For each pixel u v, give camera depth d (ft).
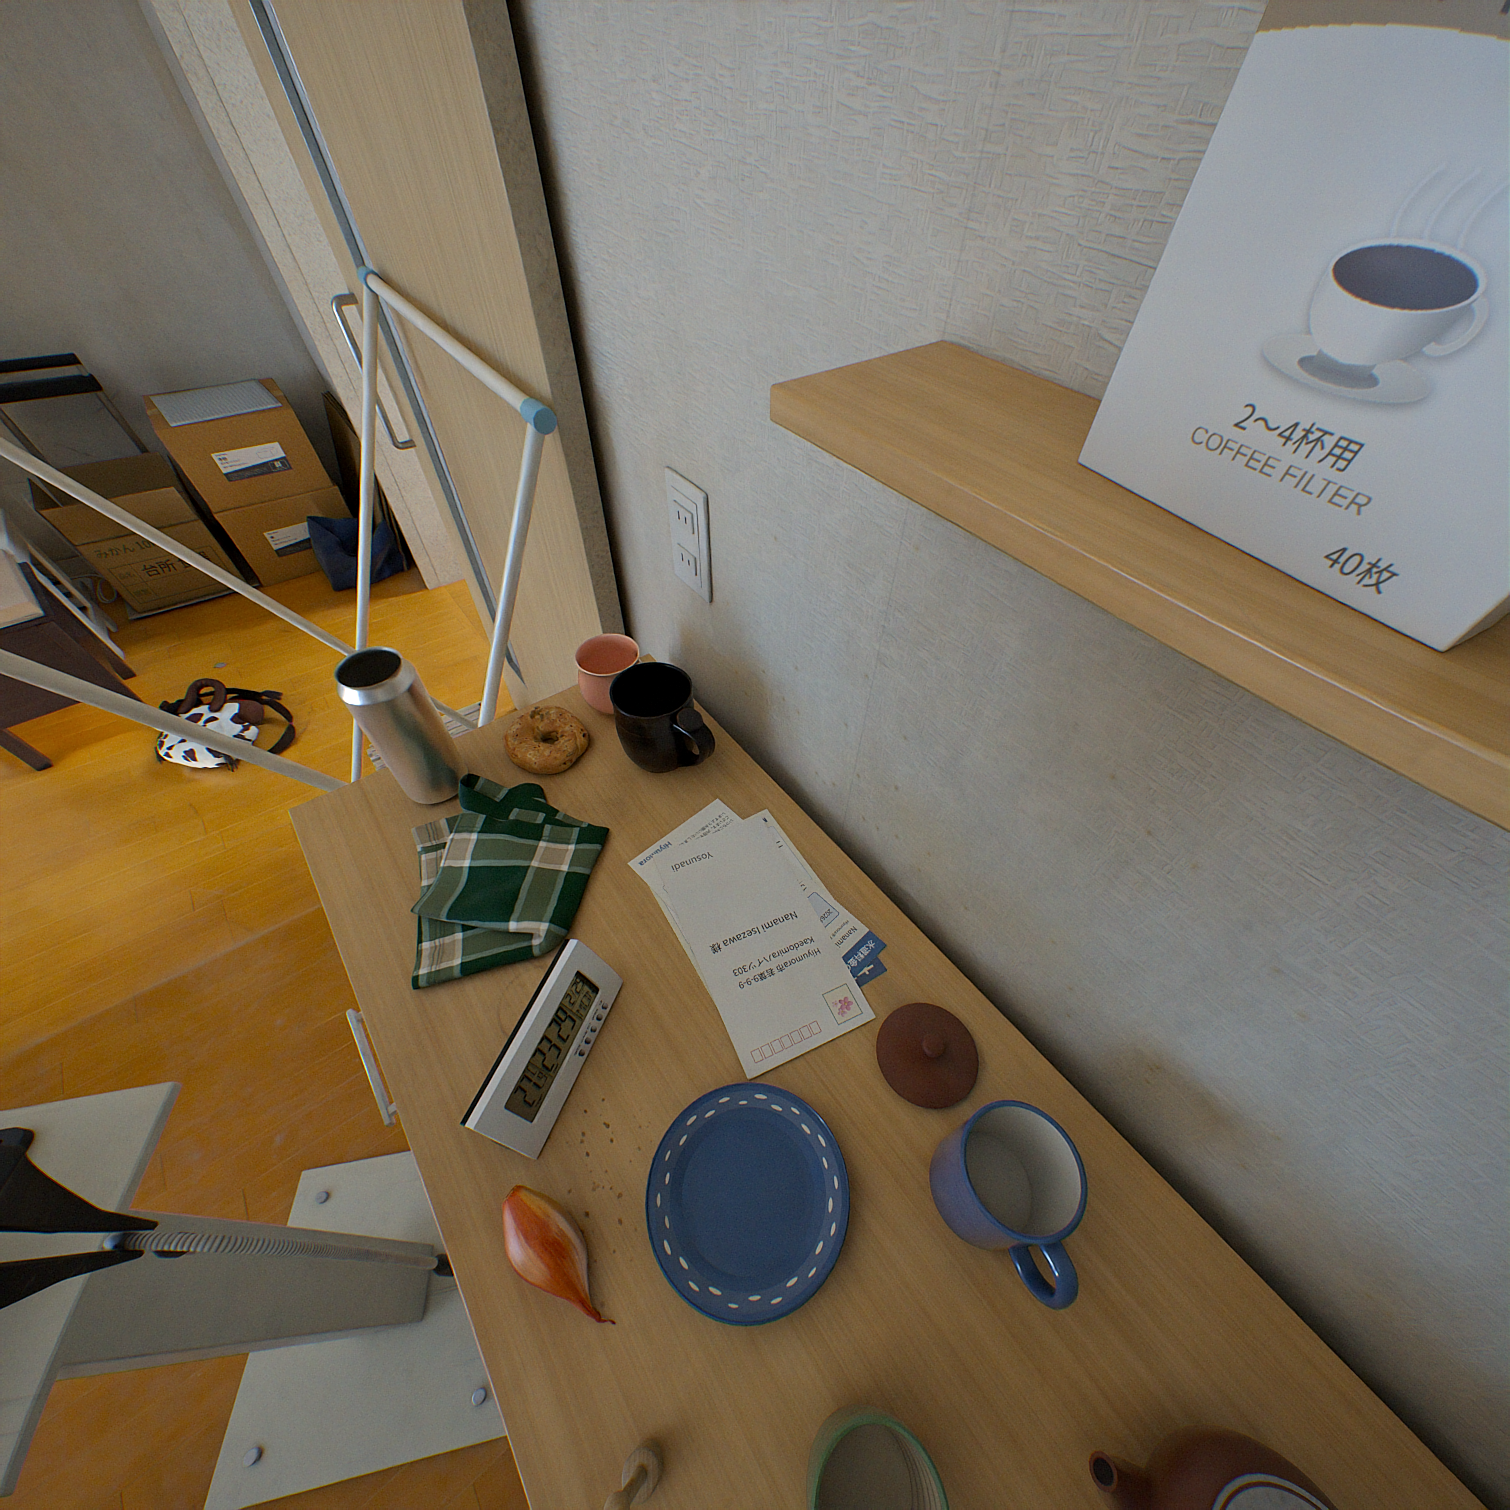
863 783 1.984
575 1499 1.207
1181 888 1.217
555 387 2.124
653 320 1.737
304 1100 4.115
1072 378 0.954
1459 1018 0.946
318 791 5.695
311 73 2.543
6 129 5.626
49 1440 3.186
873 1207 1.499
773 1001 1.798
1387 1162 1.149
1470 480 0.517
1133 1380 1.329
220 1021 4.416
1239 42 0.689
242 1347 2.386
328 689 6.526
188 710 5.834
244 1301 2.256
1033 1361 1.340
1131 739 1.155
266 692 6.305
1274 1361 1.359
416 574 7.854
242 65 4.633
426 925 1.903
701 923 1.946
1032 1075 1.697
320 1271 2.653
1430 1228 1.147
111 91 5.819
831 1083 1.672
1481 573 0.530
